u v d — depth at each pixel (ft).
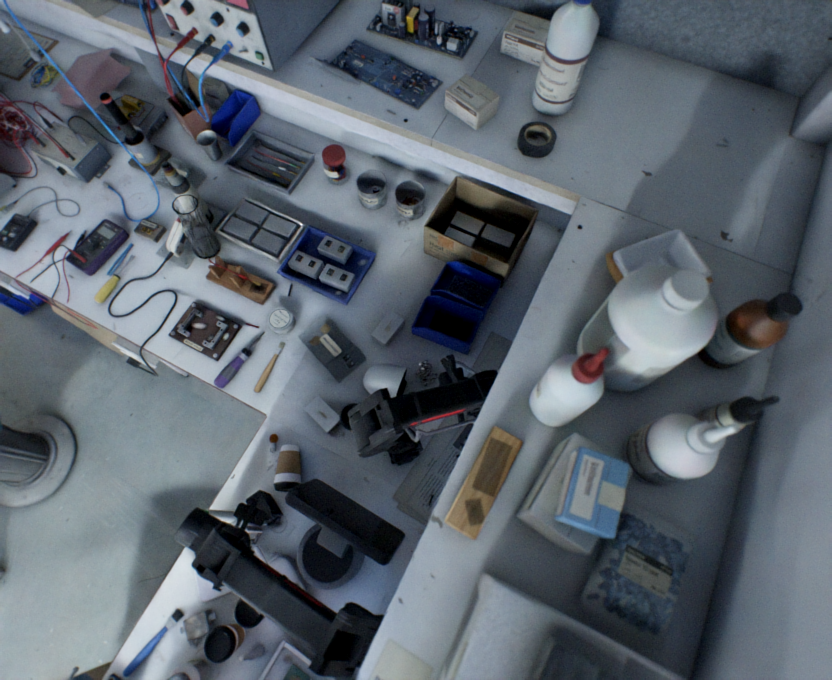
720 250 2.458
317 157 5.205
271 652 3.484
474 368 4.244
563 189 2.637
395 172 5.099
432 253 4.645
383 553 3.037
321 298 4.558
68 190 5.126
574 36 2.375
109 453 6.787
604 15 2.960
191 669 3.274
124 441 6.846
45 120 4.999
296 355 4.347
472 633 1.535
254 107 5.311
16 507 6.544
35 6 3.609
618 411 2.161
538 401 2.026
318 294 4.575
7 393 7.164
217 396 7.060
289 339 4.408
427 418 2.799
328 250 4.625
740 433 2.110
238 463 3.998
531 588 1.905
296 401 4.185
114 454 6.780
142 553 6.283
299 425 4.105
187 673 3.247
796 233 2.484
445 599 1.898
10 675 5.809
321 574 3.309
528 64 2.993
